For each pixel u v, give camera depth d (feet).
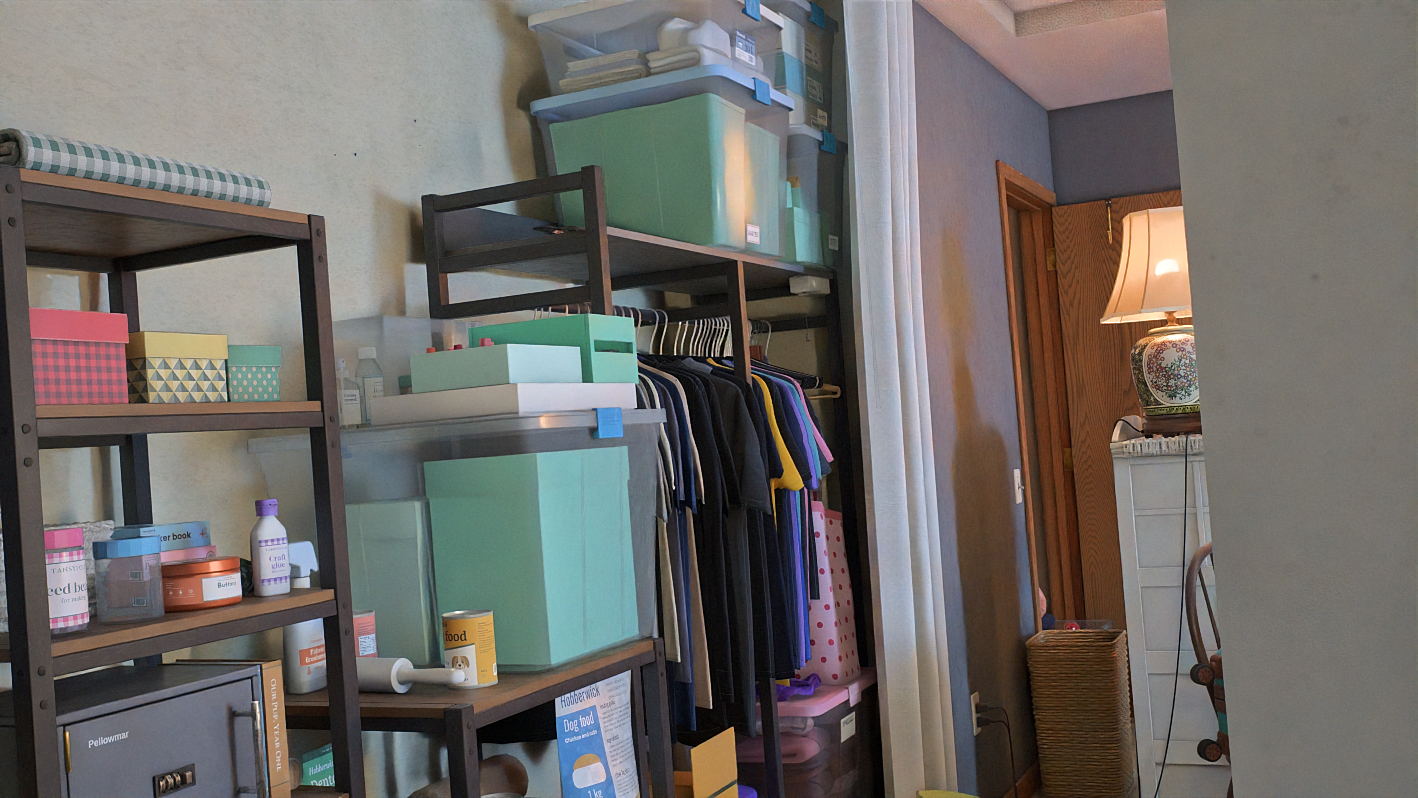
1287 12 3.779
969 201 14.486
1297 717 3.789
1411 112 3.652
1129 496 12.154
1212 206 3.868
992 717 13.672
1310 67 3.756
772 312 13.008
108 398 5.408
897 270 11.654
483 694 6.583
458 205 9.000
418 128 9.548
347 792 6.300
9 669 6.410
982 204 14.975
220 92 7.901
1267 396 3.812
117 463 7.050
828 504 12.788
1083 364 17.975
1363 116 3.701
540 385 7.199
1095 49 15.584
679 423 9.277
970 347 14.051
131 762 5.283
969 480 13.614
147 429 5.427
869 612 12.629
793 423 10.870
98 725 5.164
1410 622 3.667
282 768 6.234
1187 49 3.892
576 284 11.287
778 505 10.808
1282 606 3.802
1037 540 18.693
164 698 5.450
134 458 6.862
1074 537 18.184
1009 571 14.745
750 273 11.345
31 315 5.083
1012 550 14.935
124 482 6.886
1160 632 12.076
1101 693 14.228
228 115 7.943
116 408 5.306
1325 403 3.749
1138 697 12.141
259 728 5.712
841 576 11.723
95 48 7.136
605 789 7.539
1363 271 3.705
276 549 6.235
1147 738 12.112
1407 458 3.665
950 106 14.107
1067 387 18.065
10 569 4.900
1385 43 3.676
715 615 9.452
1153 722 12.111
